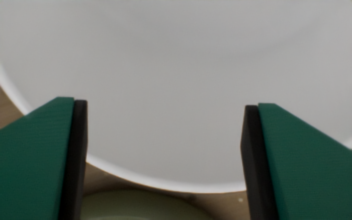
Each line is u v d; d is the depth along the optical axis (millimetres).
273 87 189
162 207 232
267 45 206
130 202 232
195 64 204
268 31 207
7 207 94
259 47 206
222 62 205
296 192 100
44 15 178
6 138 108
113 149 169
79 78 179
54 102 119
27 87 162
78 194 107
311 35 197
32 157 104
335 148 110
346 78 172
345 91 169
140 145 174
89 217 231
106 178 242
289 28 204
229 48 209
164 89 193
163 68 200
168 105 188
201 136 180
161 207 231
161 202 233
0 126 235
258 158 111
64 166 107
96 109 176
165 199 234
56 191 97
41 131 110
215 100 191
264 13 205
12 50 161
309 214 95
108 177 241
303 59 191
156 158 172
